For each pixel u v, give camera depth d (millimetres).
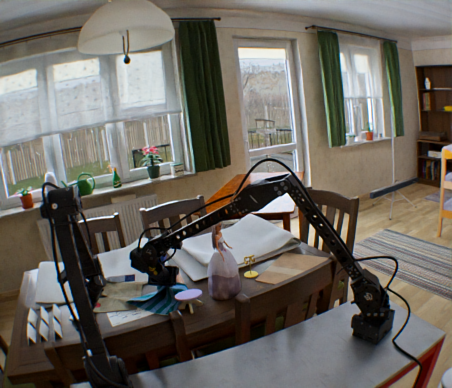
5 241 2565
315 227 812
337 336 851
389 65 4299
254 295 913
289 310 996
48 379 788
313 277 1004
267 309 938
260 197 817
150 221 1907
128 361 793
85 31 1003
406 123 4964
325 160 4183
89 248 973
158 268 1045
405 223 3512
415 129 5128
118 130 3044
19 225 2622
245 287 1261
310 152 4044
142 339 792
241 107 3613
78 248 849
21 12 1925
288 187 784
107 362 570
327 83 3767
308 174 4132
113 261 1567
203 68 3074
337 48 3742
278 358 802
